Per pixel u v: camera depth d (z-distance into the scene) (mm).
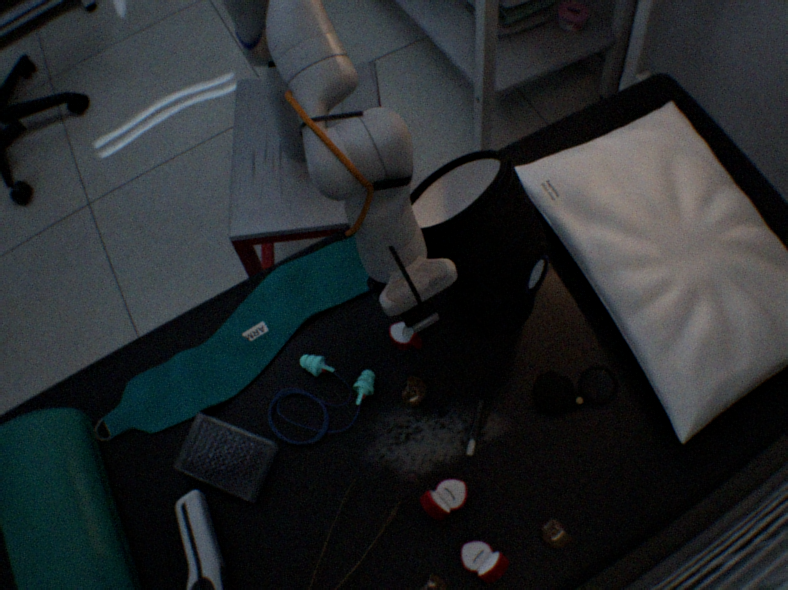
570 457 1007
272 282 1152
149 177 1983
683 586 762
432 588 926
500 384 1065
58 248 1899
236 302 1154
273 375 1094
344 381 1081
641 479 983
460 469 1013
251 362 1098
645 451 1002
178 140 2035
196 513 950
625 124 1265
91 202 1961
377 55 2129
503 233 921
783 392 1020
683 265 1037
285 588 948
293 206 1343
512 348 1089
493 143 1953
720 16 1441
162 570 966
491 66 1599
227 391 1080
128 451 1050
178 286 1817
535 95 2022
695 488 971
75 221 1935
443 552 960
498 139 1958
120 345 1753
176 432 1061
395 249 805
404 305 812
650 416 1025
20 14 2223
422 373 1081
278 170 1383
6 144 1799
